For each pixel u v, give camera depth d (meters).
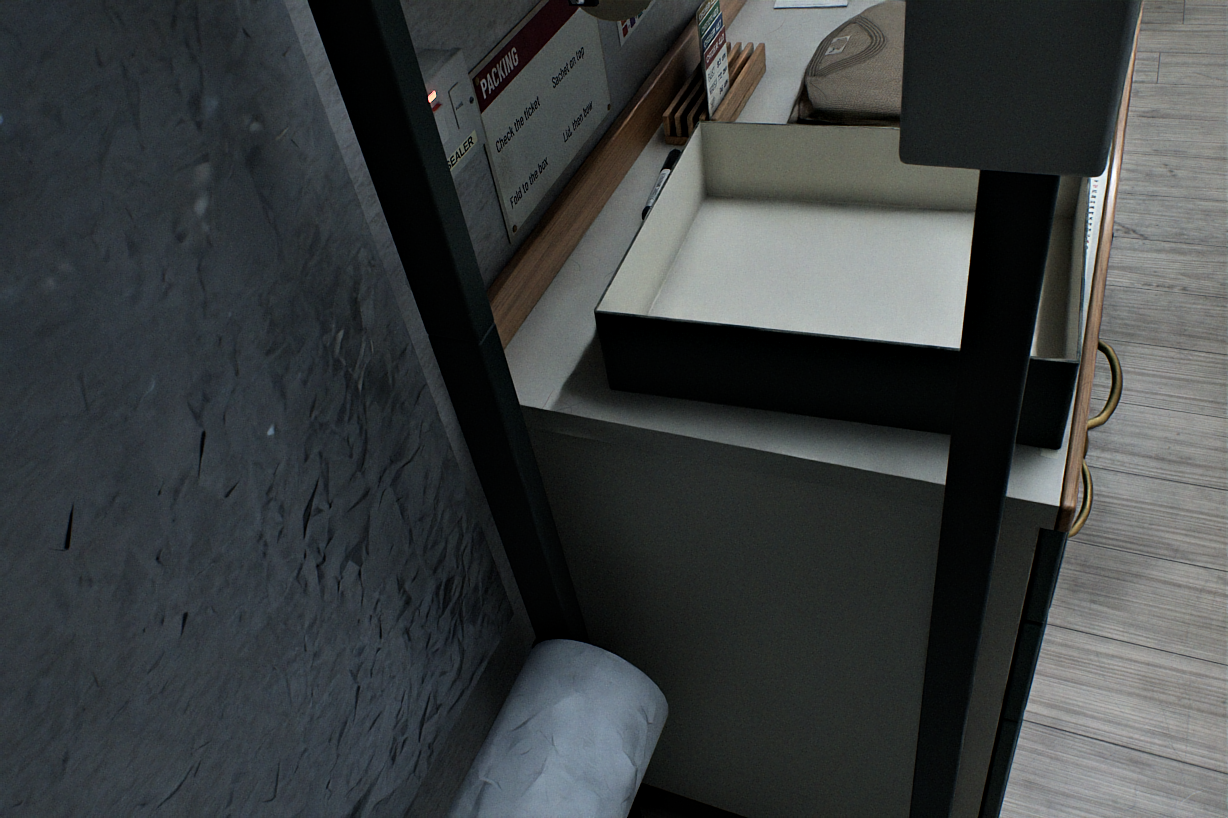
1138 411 1.959
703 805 1.477
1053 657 1.621
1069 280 0.962
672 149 1.255
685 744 1.338
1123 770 1.477
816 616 1.018
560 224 1.089
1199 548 1.722
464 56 0.902
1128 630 1.634
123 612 0.655
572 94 1.097
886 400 0.848
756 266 1.053
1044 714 1.556
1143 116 2.680
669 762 1.396
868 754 1.168
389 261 0.852
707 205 1.149
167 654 0.696
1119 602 1.672
